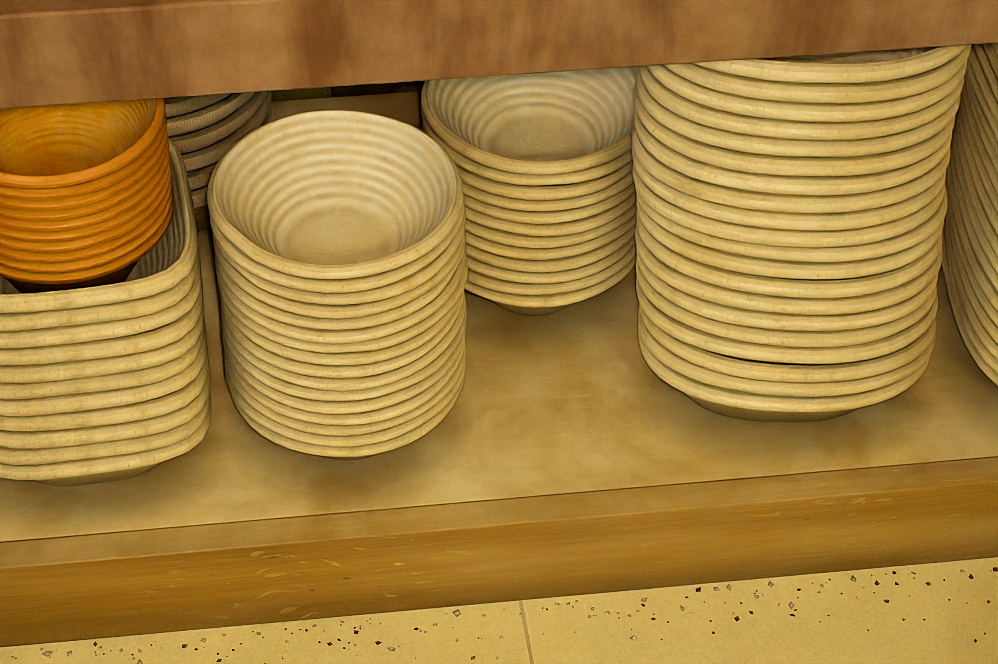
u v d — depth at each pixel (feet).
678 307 6.514
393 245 6.344
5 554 6.454
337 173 6.465
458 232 6.238
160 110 5.982
